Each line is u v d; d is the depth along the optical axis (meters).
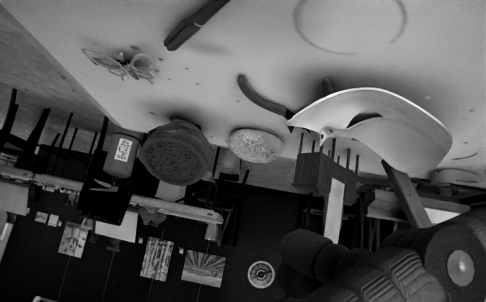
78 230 4.816
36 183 3.028
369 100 0.289
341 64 0.249
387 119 0.314
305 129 0.371
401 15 0.185
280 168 3.717
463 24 0.180
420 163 0.334
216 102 0.367
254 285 4.654
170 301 4.574
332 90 0.281
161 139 0.389
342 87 0.283
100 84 0.375
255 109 0.366
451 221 0.068
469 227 0.063
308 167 0.381
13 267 4.651
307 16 0.204
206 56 0.275
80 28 0.263
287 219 4.963
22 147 2.895
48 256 4.716
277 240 4.867
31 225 4.850
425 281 0.054
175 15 0.227
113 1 0.222
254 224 4.935
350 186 0.423
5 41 1.881
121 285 4.623
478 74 0.221
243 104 0.359
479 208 0.071
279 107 0.340
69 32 0.272
